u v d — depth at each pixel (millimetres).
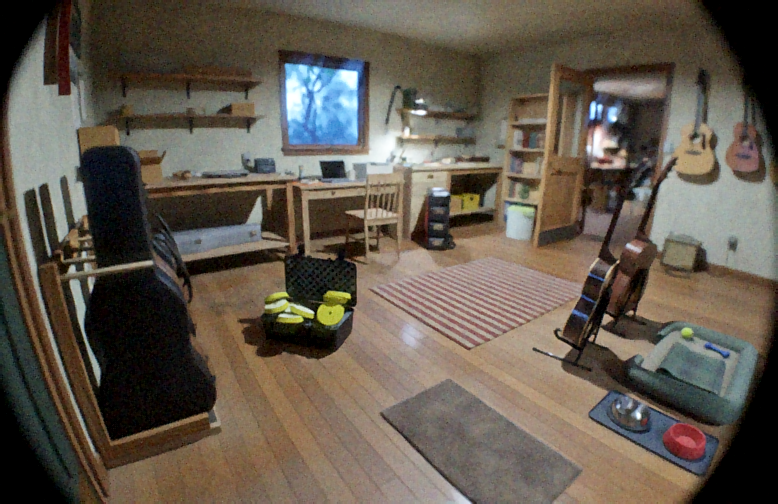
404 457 1270
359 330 2187
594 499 1050
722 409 1227
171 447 1254
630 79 5683
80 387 1031
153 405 1232
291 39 3592
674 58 3147
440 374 1765
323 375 1751
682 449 1151
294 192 3606
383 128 4499
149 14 2813
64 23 1201
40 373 812
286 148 3804
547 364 1833
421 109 4096
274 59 3548
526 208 4472
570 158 3961
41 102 1110
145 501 1020
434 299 2625
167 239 1335
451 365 1839
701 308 2410
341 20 3719
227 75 3181
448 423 1427
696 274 3126
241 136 3551
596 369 1770
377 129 4451
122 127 2928
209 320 2282
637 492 1048
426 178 4217
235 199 3664
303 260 2215
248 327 2207
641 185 9058
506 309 2467
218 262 3433
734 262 2999
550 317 2356
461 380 1718
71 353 999
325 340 1936
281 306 2062
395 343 2045
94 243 1025
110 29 2669
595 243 4214
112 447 1123
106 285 1067
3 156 698
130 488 1059
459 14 3479
